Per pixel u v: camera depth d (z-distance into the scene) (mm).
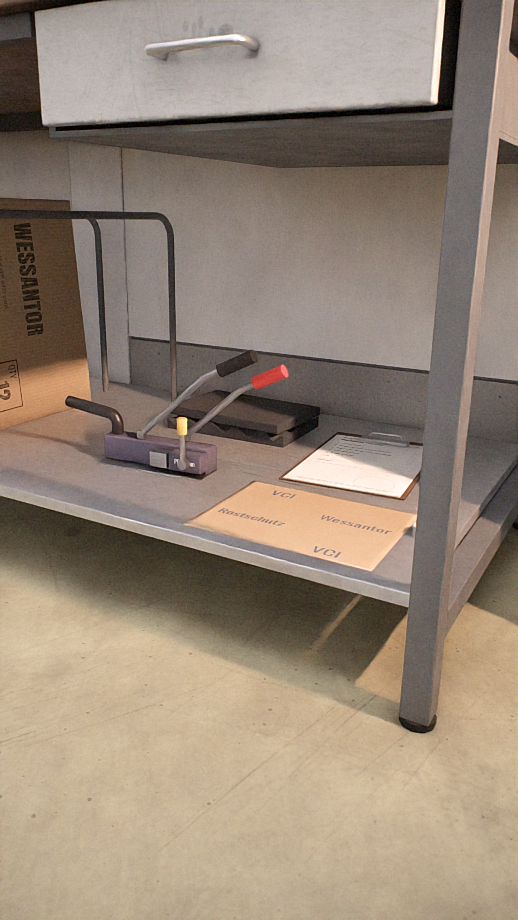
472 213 733
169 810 802
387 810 807
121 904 692
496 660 1084
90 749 891
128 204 1887
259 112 798
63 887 709
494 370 1538
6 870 726
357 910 690
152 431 1562
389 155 1173
